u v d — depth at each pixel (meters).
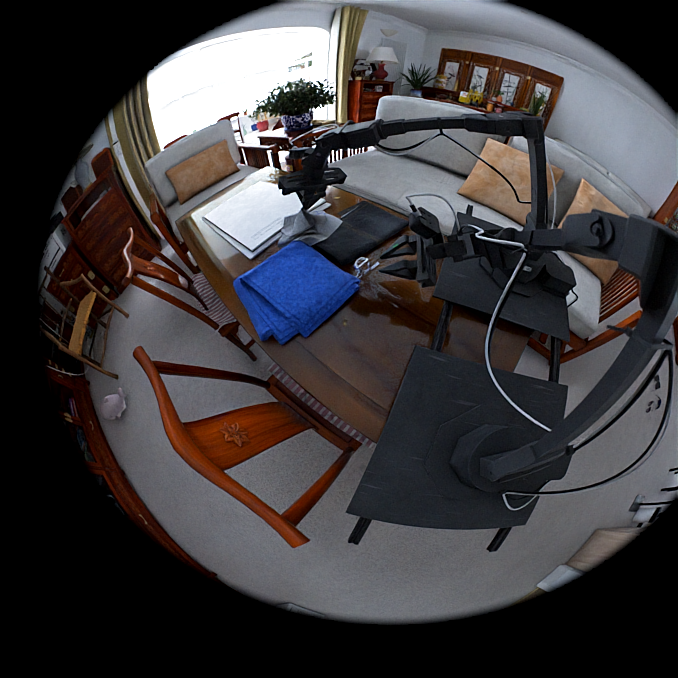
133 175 0.642
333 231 0.593
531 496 0.252
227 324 0.679
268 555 0.317
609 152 1.458
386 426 0.341
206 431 0.209
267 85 2.714
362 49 1.160
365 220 0.630
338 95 1.635
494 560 0.359
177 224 0.632
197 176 0.879
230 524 0.394
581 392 0.929
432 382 0.389
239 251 0.558
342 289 0.469
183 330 0.928
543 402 0.372
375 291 0.520
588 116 1.229
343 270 0.545
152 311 0.947
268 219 0.604
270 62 1.867
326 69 1.272
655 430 0.667
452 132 0.926
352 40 0.841
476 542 0.474
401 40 1.179
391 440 0.328
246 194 0.692
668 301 0.061
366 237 0.590
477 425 0.340
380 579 0.309
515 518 0.223
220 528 0.347
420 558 0.425
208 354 0.889
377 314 0.490
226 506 0.465
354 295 0.510
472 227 0.349
